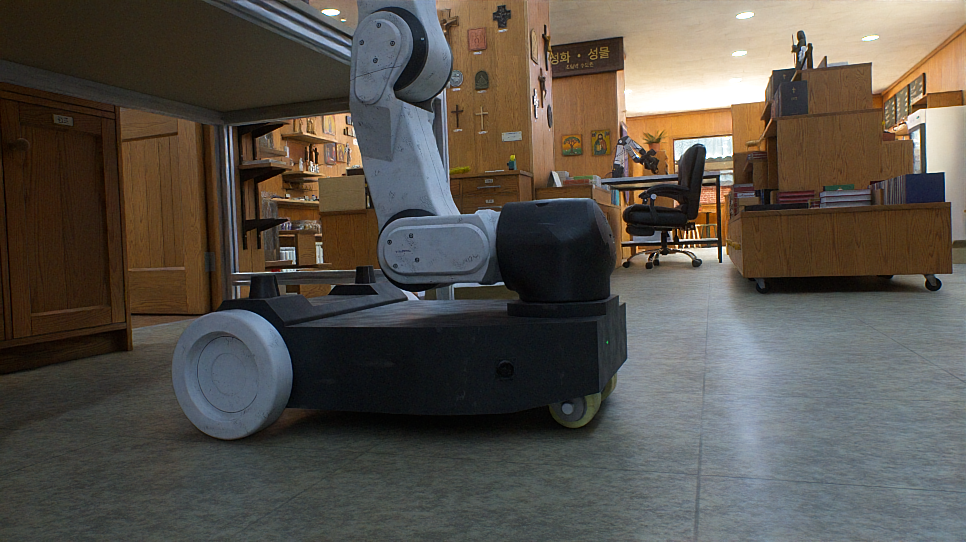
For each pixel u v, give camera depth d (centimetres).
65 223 197.1
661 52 950.4
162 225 335.8
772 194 446.4
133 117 339.8
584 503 77.1
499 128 549.7
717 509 74.0
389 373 104.8
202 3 128.6
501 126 549.2
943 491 76.4
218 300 328.2
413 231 116.3
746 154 583.0
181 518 77.5
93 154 206.7
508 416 116.6
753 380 136.9
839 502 74.5
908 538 65.3
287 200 727.2
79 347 203.7
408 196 121.9
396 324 107.8
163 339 241.7
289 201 730.8
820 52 985.3
